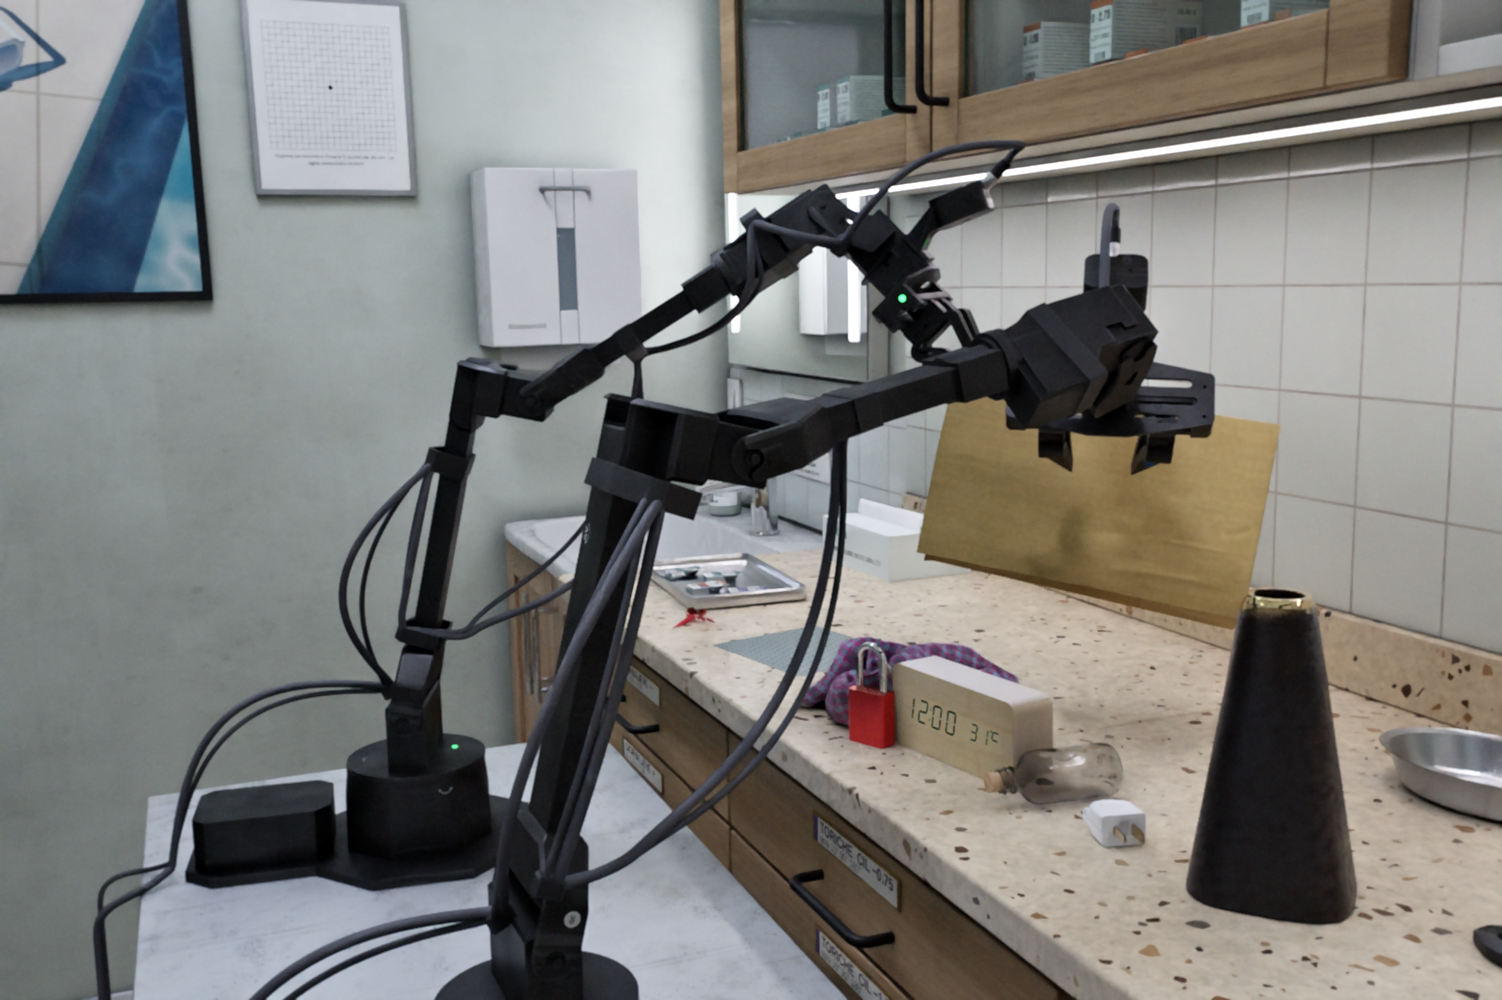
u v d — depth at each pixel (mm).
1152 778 1108
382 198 2458
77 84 2252
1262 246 1391
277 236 2402
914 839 1005
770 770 1307
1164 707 1285
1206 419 1042
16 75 2220
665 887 1205
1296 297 1355
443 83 2470
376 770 1267
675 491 796
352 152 2420
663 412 819
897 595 1753
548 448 2627
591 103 2572
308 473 2473
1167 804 1054
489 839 1294
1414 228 1224
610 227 2486
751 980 1044
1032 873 938
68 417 2321
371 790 1254
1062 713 1273
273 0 2343
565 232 2579
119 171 2290
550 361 2543
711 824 1473
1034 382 909
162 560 2403
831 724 1255
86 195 2277
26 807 2377
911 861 1012
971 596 1739
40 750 2373
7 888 2383
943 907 1017
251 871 1238
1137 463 1124
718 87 2658
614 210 2485
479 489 2589
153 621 2411
